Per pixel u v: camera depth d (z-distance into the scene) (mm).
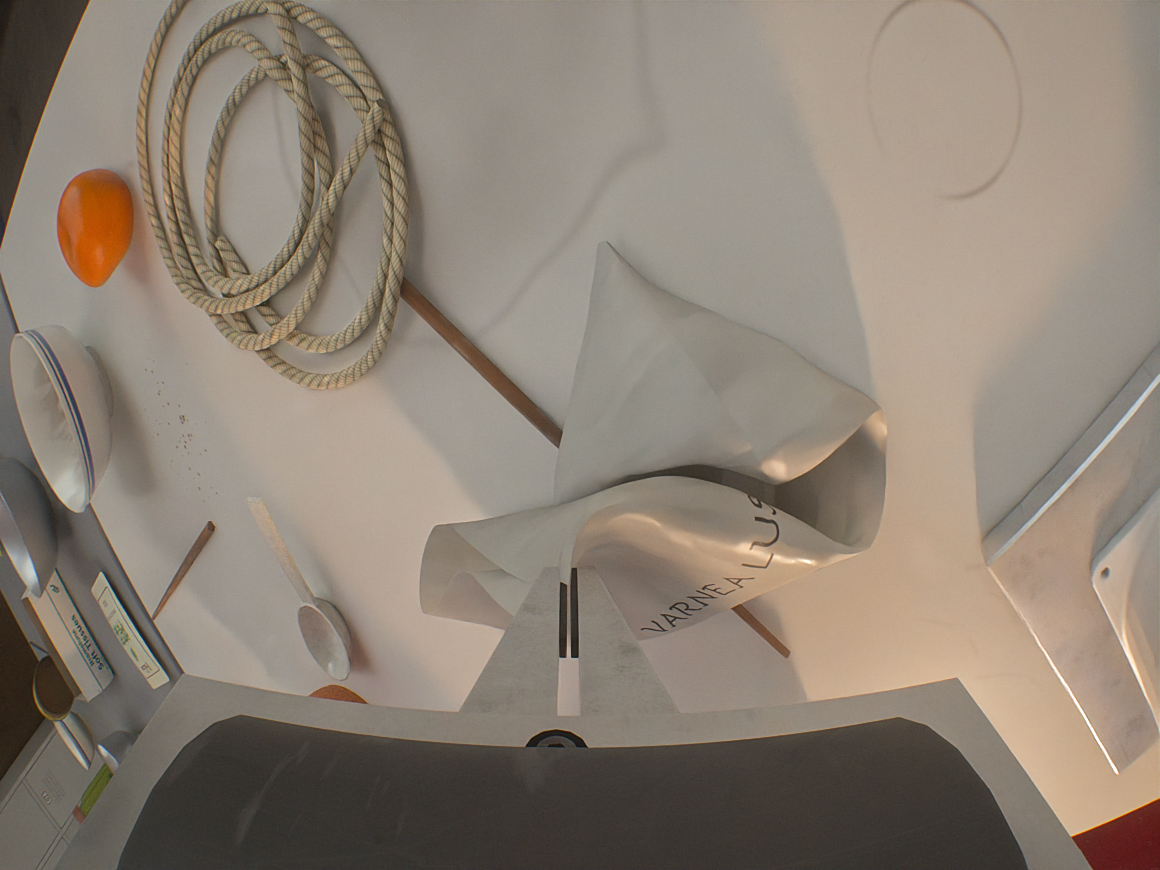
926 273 205
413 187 245
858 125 191
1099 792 282
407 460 307
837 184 202
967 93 174
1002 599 249
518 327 260
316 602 361
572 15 201
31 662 2038
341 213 259
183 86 243
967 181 186
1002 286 197
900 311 214
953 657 269
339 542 350
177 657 522
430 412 291
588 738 74
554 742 73
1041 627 231
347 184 240
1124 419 184
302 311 276
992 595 250
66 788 1807
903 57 176
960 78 173
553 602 158
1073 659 232
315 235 252
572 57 208
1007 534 224
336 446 318
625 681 127
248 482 356
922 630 268
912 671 279
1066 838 51
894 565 258
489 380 264
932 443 230
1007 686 268
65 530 525
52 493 502
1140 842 1246
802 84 191
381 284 260
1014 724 277
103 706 777
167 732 63
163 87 253
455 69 220
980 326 206
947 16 165
